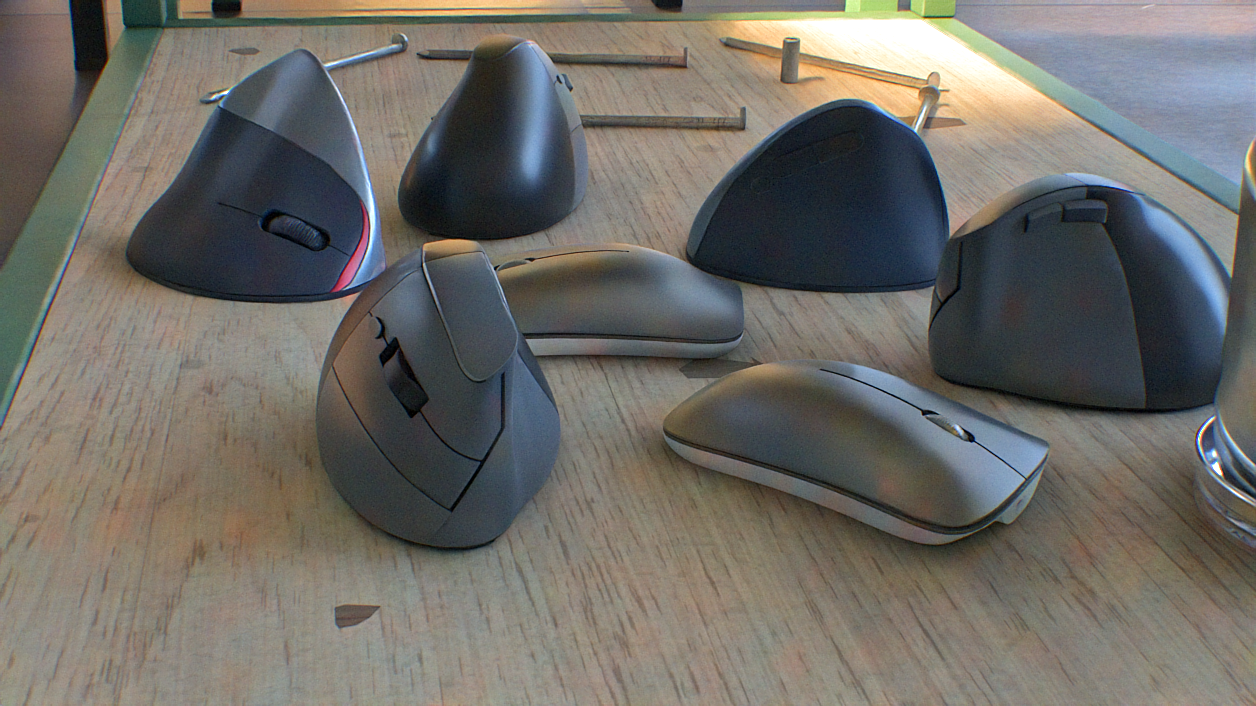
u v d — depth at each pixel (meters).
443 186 0.641
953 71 0.948
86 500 0.444
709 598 0.407
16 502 0.442
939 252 0.616
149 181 0.711
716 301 0.551
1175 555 0.432
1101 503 0.459
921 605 0.406
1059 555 0.431
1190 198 0.730
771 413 0.459
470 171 0.638
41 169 1.273
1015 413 0.513
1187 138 1.452
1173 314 0.511
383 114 0.824
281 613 0.395
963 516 0.424
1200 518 0.452
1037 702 0.369
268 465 0.466
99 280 0.599
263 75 0.629
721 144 0.790
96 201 0.684
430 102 0.849
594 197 0.706
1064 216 0.507
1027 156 0.786
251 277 0.582
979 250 0.507
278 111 0.617
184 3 1.884
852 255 0.603
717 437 0.465
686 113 0.842
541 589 0.408
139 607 0.395
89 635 0.383
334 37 0.987
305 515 0.440
